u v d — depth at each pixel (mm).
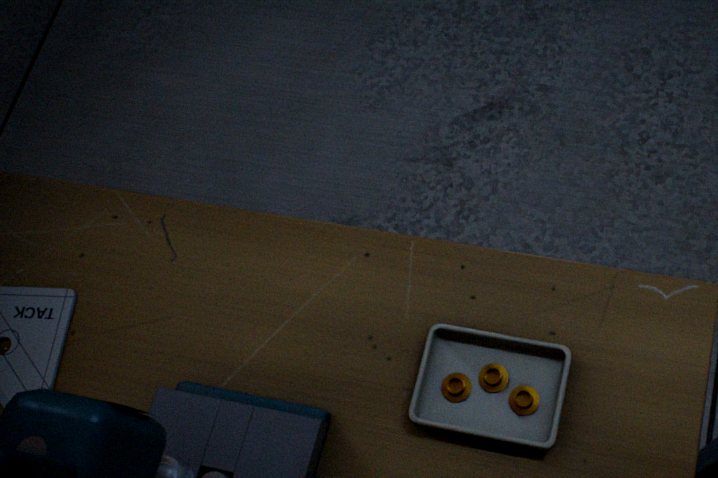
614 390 503
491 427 500
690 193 1480
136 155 1646
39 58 1761
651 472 484
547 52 1618
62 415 323
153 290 564
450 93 1611
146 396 538
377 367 526
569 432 498
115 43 1751
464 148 1565
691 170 1495
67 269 577
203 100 1674
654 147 1519
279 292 552
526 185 1523
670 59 1580
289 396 526
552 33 1632
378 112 1615
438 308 535
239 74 1686
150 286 565
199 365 541
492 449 500
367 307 541
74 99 1713
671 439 489
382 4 1705
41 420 323
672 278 524
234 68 1693
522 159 1543
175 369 542
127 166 1640
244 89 1671
